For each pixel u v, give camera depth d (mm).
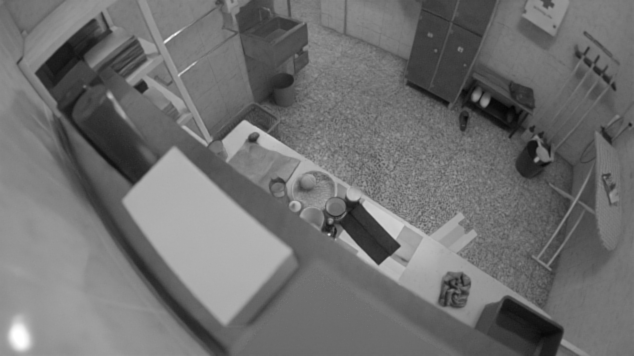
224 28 1783
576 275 1452
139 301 276
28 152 248
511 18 1819
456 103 2713
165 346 229
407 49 2924
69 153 463
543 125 2341
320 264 158
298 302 148
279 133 2545
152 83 1274
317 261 159
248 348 134
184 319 330
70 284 166
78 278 187
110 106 325
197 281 289
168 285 368
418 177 2299
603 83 1456
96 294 197
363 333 138
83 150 500
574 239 1738
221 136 2512
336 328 140
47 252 163
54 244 186
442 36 2065
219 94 2189
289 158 1335
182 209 332
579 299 1251
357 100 2723
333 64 3000
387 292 363
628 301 710
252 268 297
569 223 1951
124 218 421
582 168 2079
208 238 314
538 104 2231
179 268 295
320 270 156
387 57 3064
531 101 2112
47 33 524
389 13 2683
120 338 172
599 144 1407
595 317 959
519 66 2116
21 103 308
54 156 364
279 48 1937
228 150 1371
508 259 1908
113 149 363
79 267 205
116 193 445
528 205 2127
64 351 94
